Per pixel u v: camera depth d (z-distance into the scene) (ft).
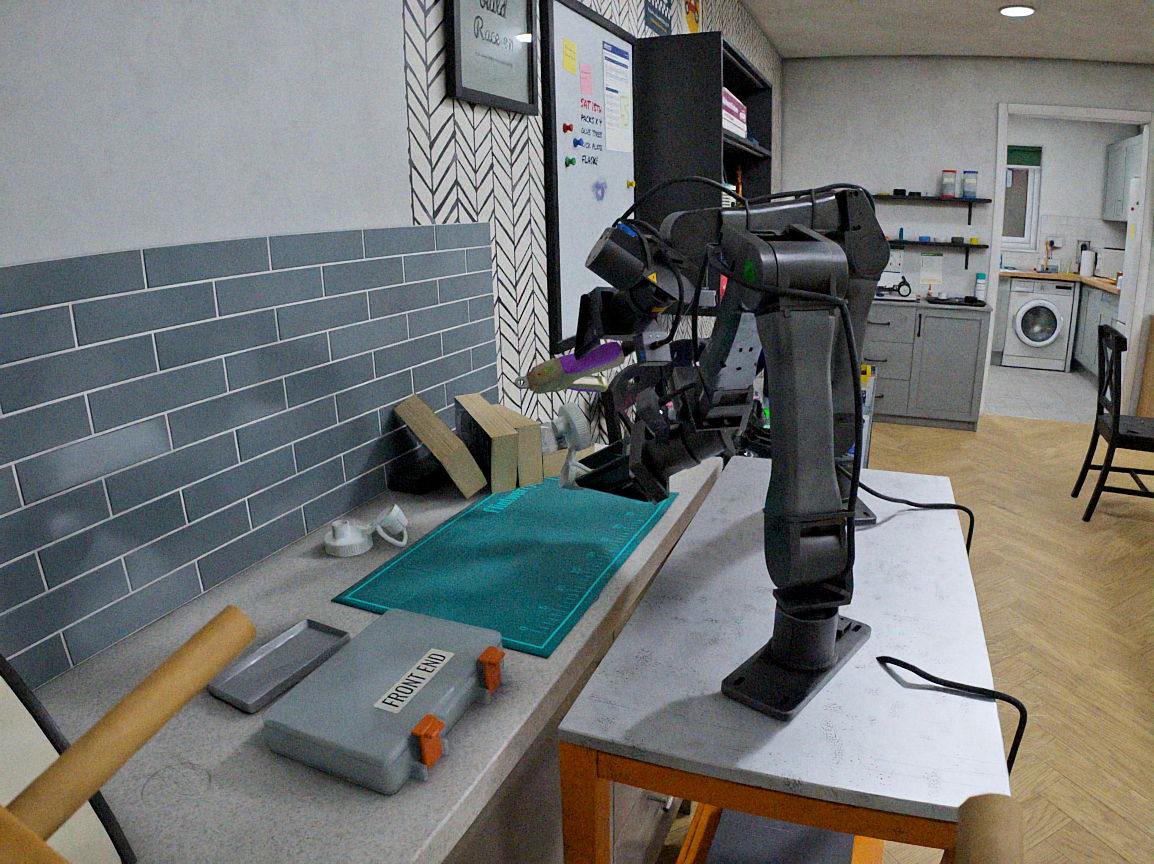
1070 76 12.885
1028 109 13.427
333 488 3.614
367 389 3.780
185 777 1.845
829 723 1.973
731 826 3.933
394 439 4.042
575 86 5.621
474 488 3.882
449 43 3.984
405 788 1.855
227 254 2.833
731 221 2.969
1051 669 6.686
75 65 2.074
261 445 3.131
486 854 2.137
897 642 2.343
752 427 6.395
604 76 6.123
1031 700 6.260
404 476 3.962
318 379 3.430
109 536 2.447
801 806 1.788
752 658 2.254
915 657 2.251
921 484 3.735
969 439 14.140
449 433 3.739
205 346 2.789
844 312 2.066
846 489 3.446
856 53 14.341
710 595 2.717
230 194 2.811
